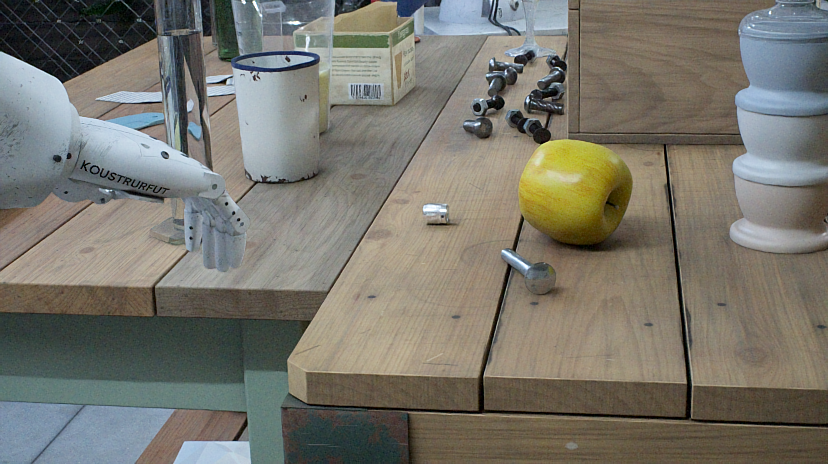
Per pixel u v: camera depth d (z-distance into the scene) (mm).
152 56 2186
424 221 1025
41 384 1197
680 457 742
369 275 918
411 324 827
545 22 3028
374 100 1752
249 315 1091
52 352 1185
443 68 2000
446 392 752
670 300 853
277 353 1140
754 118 922
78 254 1184
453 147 1263
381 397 760
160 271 1132
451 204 1079
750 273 897
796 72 900
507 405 751
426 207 1021
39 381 1197
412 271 923
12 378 1200
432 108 1728
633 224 1012
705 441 736
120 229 1253
